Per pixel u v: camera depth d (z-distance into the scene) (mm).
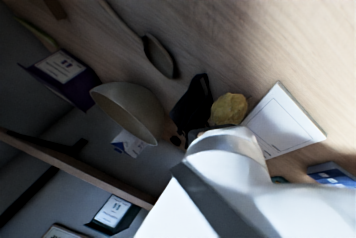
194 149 61
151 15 146
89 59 278
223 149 51
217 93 205
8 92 314
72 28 218
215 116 180
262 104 177
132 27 170
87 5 169
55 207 394
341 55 108
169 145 565
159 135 307
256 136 244
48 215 384
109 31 191
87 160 450
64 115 456
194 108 202
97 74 321
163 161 541
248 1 104
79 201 417
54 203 395
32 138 318
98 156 465
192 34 146
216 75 178
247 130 96
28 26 252
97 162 459
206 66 173
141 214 470
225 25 125
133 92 230
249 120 215
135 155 426
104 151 475
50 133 431
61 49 280
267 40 121
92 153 460
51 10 180
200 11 124
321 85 133
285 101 158
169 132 452
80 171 294
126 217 339
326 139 188
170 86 240
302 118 168
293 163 279
